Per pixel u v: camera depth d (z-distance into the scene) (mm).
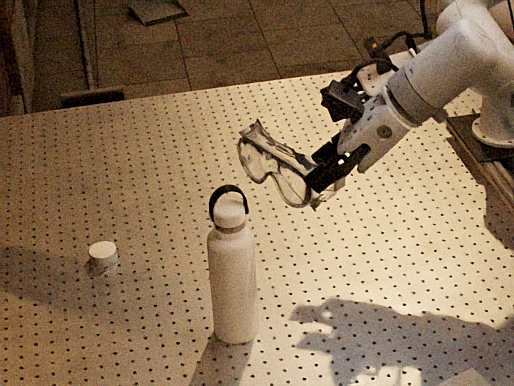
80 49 4441
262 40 4432
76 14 4793
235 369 1452
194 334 1521
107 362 1474
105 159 1974
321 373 1437
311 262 1663
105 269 1669
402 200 1807
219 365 1460
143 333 1527
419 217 1759
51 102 4015
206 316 1556
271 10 4720
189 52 4357
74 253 1711
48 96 4062
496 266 1630
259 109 2122
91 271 1666
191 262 1678
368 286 1602
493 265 1633
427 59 1164
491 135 1892
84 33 4513
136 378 1443
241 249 1393
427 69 1162
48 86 4140
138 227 1770
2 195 1878
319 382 1421
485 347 1465
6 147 2033
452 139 1984
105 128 2081
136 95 4032
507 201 1770
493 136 1891
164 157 1970
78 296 1610
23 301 1604
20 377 1452
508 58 1179
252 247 1410
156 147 2005
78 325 1549
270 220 1771
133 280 1641
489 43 1149
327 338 1501
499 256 1652
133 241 1734
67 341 1517
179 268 1664
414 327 1512
